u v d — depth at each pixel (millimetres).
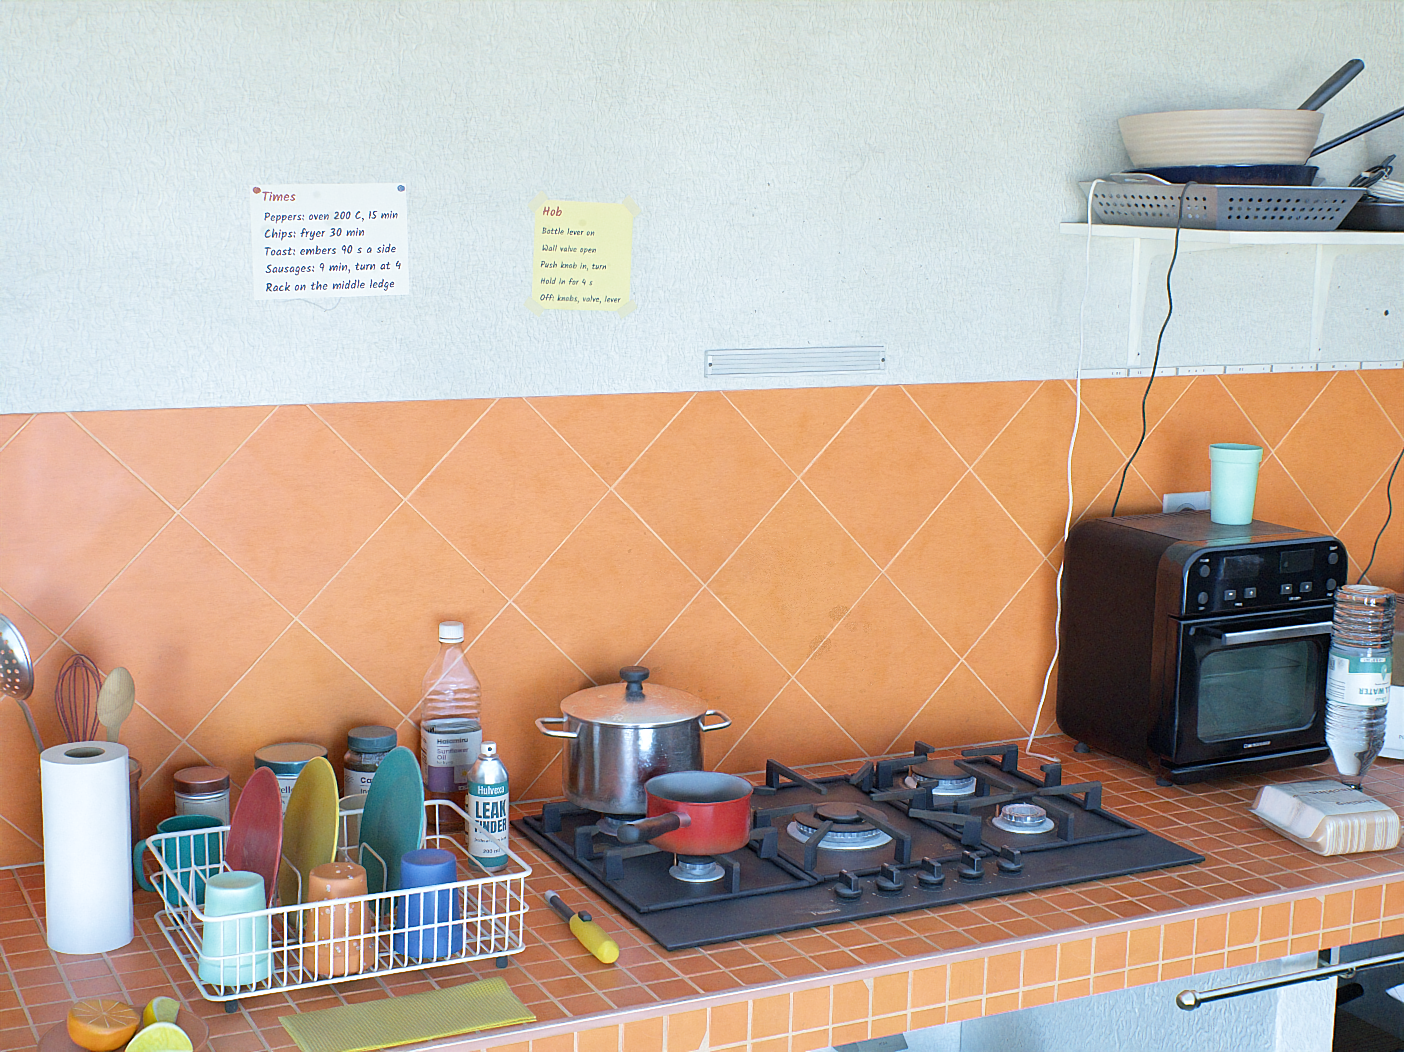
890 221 3064
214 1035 2134
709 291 2948
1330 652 2988
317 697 2772
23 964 2311
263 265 2652
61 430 2564
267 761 2632
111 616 2630
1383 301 3531
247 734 2737
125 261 2575
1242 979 2737
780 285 2998
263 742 2748
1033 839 2793
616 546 2937
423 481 2791
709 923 2457
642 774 2700
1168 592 2995
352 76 2666
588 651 2944
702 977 2314
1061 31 3146
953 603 3217
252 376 2671
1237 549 3005
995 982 2437
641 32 2836
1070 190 3201
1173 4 3231
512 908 2517
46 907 2360
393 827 2452
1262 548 3029
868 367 3079
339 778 2805
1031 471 3243
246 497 2683
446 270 2766
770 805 2919
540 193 2807
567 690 2939
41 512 2569
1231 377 3395
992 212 3143
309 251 2676
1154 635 3027
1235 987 2568
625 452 2919
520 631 2891
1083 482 3293
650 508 2951
